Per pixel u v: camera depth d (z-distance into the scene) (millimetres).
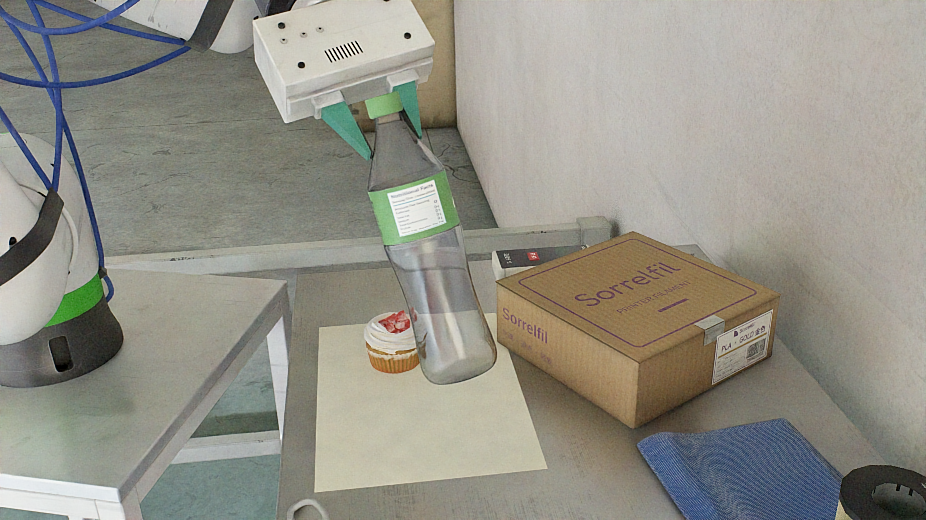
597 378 893
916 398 852
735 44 1197
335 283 1169
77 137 4621
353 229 3466
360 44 766
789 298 1098
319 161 4190
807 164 1028
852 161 933
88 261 989
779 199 1105
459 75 4339
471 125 4030
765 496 772
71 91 5472
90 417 923
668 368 870
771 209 1129
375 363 972
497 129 3292
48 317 807
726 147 1253
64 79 5752
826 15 961
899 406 881
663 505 774
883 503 652
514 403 916
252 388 2489
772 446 834
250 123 4768
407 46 773
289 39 756
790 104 1058
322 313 1097
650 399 869
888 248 880
